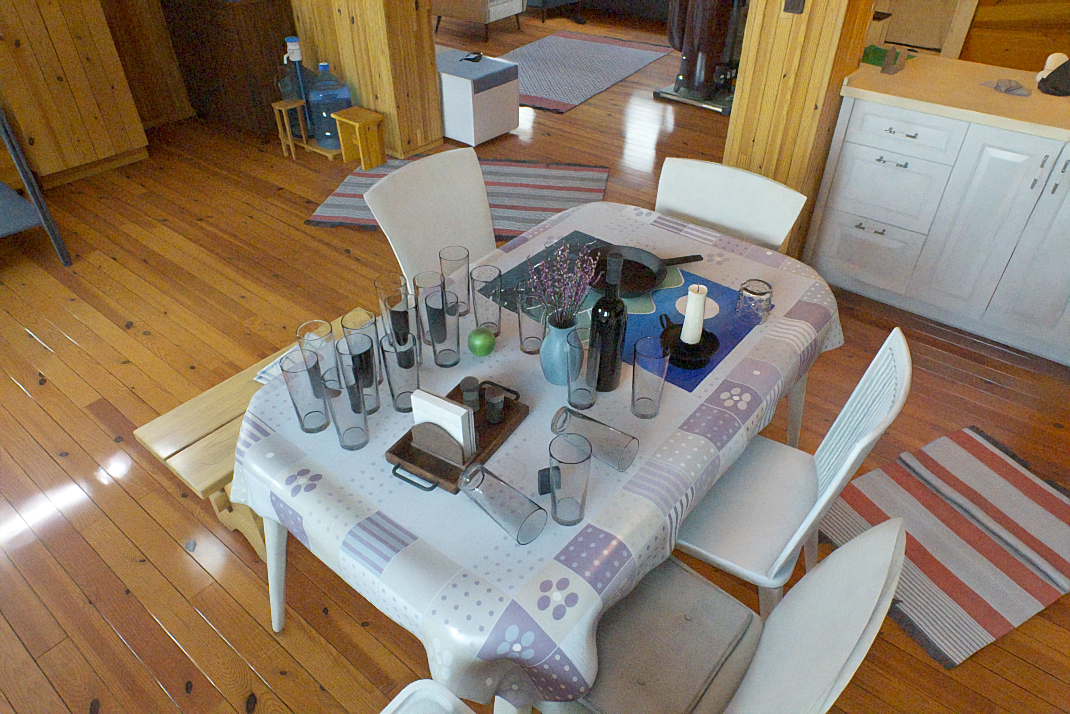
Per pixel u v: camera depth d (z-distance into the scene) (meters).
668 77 5.824
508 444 1.391
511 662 1.129
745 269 1.926
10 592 1.973
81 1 3.785
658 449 1.379
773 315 1.750
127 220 3.762
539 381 1.545
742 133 2.918
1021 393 2.665
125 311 3.080
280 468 1.322
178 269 3.363
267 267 3.380
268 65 4.423
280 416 1.450
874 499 2.245
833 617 1.048
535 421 1.443
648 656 1.303
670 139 4.721
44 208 3.204
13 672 1.790
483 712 1.715
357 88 4.392
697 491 1.343
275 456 1.348
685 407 1.478
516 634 1.073
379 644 1.854
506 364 1.592
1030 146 2.473
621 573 1.172
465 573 1.146
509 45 6.603
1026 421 2.543
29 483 2.292
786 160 2.848
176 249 3.516
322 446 1.384
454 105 4.486
